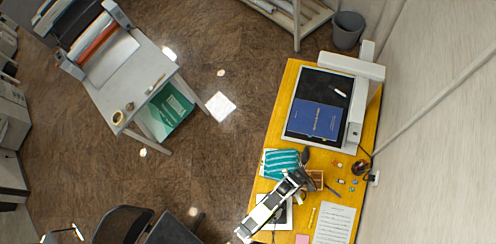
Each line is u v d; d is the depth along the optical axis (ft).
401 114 3.762
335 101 5.135
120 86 4.851
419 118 2.969
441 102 2.390
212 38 7.922
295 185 3.663
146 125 6.642
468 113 1.834
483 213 1.469
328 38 7.914
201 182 7.515
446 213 1.975
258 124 7.655
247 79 7.777
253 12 8.015
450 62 2.221
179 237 5.871
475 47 1.715
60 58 3.912
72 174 7.535
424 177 2.569
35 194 7.469
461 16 1.936
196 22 7.996
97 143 7.624
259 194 5.006
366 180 4.839
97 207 7.442
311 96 5.142
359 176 5.087
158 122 6.647
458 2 1.971
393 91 4.452
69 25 6.909
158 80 4.815
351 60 3.415
